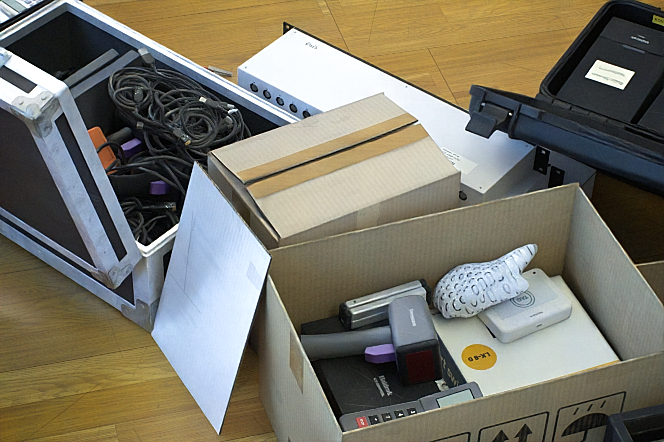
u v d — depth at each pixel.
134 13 2.721
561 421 1.835
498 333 2.012
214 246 1.990
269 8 2.744
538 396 1.788
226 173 2.029
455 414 1.757
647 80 2.441
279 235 1.941
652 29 2.540
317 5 2.755
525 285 1.999
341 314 1.991
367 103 2.134
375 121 2.095
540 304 2.038
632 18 2.592
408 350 1.879
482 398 1.756
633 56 2.486
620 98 2.406
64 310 2.196
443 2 2.773
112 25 2.445
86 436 2.033
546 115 2.057
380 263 2.001
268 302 1.919
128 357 2.135
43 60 2.511
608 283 2.003
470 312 2.008
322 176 2.011
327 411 1.751
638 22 2.590
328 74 2.353
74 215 1.924
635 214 2.378
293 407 1.909
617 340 2.013
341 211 1.975
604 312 2.033
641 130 2.338
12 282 2.234
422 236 1.995
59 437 2.030
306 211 1.970
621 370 1.810
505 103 2.078
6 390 2.086
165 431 2.043
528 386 1.771
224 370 2.006
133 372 2.116
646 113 2.377
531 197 2.016
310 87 2.329
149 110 2.280
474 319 2.049
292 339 1.837
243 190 2.006
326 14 2.736
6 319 2.180
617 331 2.007
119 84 2.290
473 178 2.189
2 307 2.197
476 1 2.778
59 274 2.248
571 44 2.492
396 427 1.736
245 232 1.922
